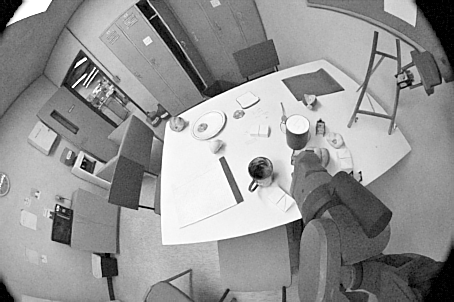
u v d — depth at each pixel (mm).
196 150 697
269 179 414
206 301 841
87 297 700
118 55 1149
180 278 1044
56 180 1160
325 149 353
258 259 574
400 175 304
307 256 111
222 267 618
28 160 703
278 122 573
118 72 1658
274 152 519
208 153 655
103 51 1261
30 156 746
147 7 971
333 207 127
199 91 1994
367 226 67
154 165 1982
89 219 1276
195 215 525
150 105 2384
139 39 1085
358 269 212
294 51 969
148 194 1759
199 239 477
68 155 1296
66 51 886
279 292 694
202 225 501
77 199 1210
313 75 601
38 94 839
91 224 1272
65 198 1168
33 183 736
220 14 1033
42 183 896
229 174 550
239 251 633
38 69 624
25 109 612
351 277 213
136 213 1698
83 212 1229
